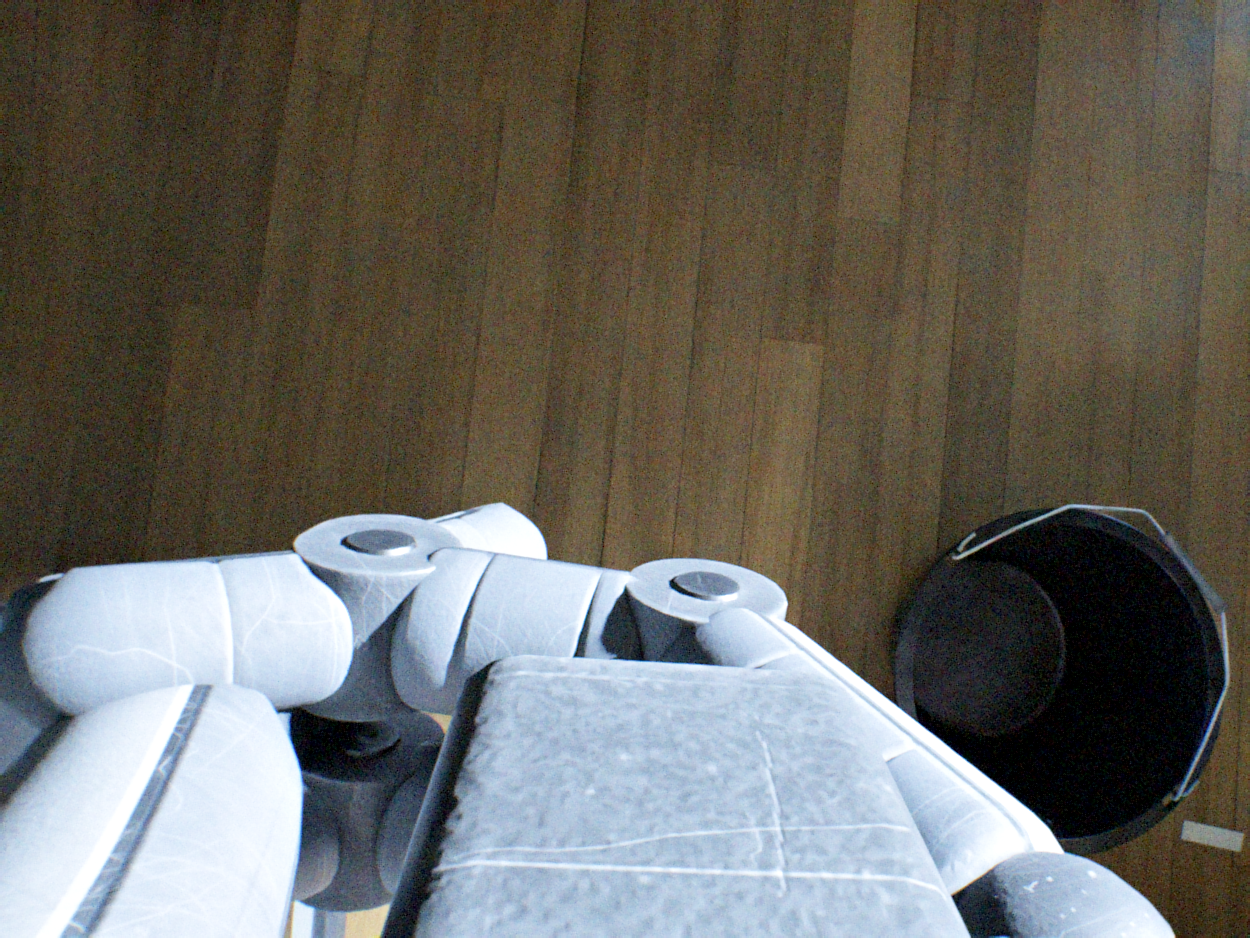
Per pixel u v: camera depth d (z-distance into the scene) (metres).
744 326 1.133
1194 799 1.172
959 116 1.191
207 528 1.031
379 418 1.065
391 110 1.091
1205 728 0.898
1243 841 1.177
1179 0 1.247
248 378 1.048
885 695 1.125
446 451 1.073
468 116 1.103
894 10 1.189
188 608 0.079
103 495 1.019
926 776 0.067
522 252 1.101
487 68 1.111
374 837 0.096
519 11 1.121
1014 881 0.059
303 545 0.091
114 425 1.025
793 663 0.081
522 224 1.103
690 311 1.125
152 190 1.048
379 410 1.066
